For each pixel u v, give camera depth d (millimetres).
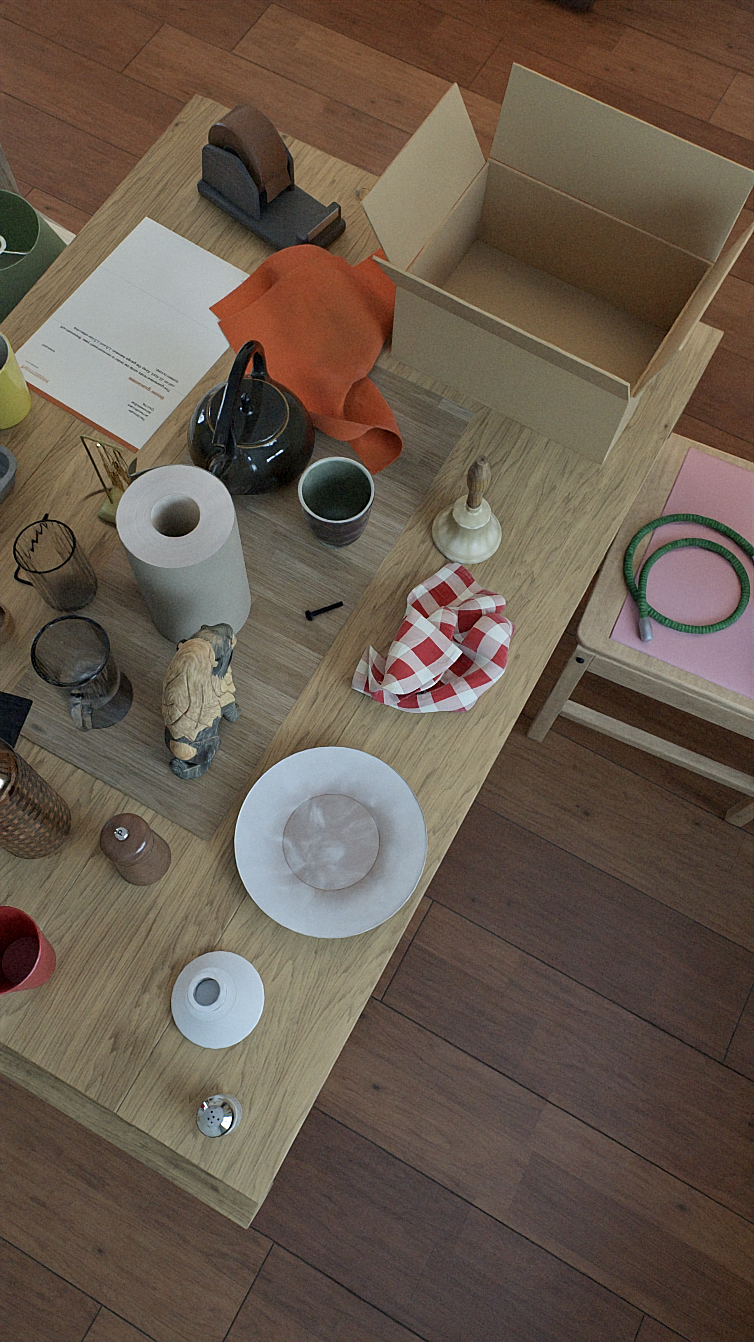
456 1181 1672
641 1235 1654
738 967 1805
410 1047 1741
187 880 1088
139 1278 1612
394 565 1227
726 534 1585
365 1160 1679
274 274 1347
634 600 1548
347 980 1057
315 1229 1642
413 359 1312
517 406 1278
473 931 1812
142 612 1192
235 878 1090
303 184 1431
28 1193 1649
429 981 1780
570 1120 1709
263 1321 1597
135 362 1317
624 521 1596
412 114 2492
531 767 1922
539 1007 1771
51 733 1137
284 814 1106
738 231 2394
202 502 1018
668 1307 1621
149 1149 1020
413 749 1146
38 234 1524
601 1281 1630
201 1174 1013
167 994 1047
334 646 1187
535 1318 1610
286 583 1211
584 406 1211
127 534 1003
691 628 1521
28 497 1244
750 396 2233
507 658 1189
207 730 1058
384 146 2454
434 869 1099
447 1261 1633
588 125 1194
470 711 1164
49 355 1317
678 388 1329
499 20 2611
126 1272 1614
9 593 1199
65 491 1249
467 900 1831
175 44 2548
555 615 1210
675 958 1807
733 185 1161
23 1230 1631
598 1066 1740
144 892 1082
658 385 1330
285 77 2522
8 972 1027
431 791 1130
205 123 1464
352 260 1387
